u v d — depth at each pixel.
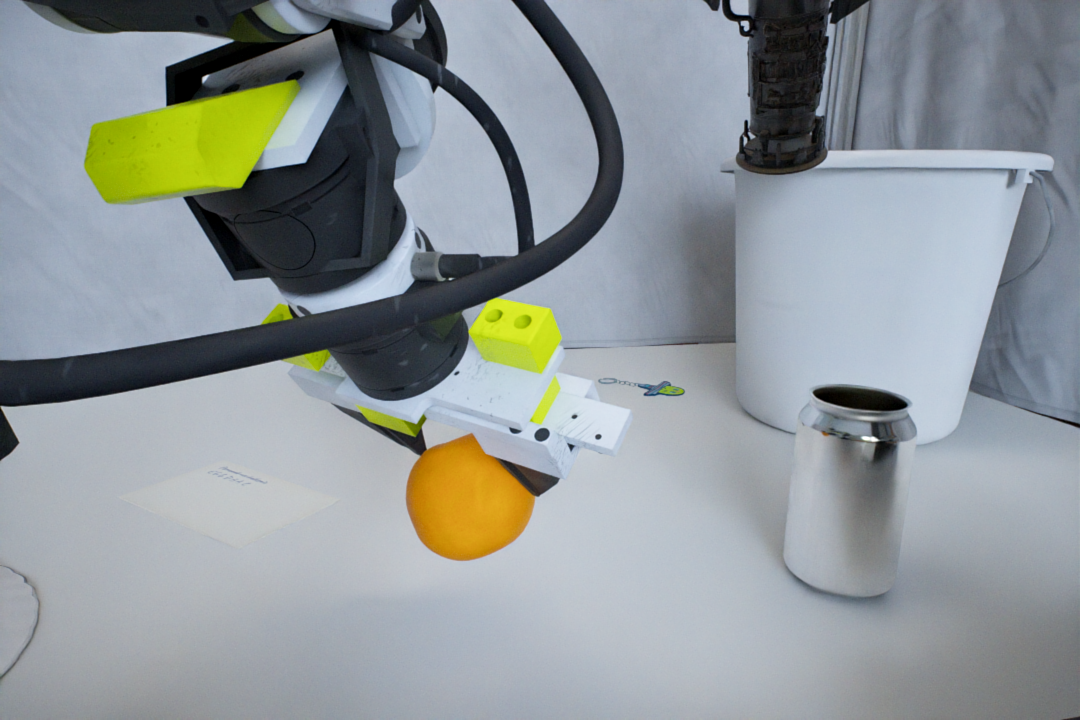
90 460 0.612
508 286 0.127
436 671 0.352
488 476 0.347
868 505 0.396
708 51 1.025
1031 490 0.584
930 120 0.934
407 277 0.256
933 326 0.626
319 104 0.206
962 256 0.609
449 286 0.120
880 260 0.611
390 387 0.286
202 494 0.545
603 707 0.329
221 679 0.345
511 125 0.986
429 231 0.986
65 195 0.873
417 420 0.291
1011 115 0.818
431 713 0.324
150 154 0.175
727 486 0.579
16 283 0.888
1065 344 0.765
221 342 0.100
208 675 0.347
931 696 0.342
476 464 0.350
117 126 0.182
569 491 0.563
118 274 0.909
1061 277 0.764
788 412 0.694
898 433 0.390
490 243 1.018
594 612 0.403
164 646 0.369
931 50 0.932
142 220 0.904
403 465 0.611
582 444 0.283
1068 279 0.758
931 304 0.619
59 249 0.886
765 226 0.673
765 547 0.480
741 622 0.396
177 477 0.576
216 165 0.177
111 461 0.611
